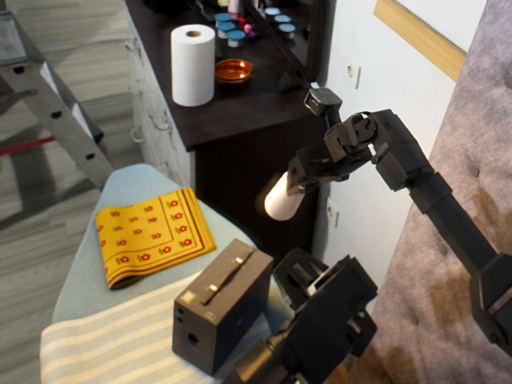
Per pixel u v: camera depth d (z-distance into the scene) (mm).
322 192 1893
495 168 932
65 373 829
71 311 926
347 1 1585
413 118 1359
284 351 502
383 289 1170
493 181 935
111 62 3089
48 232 2006
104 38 3313
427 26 1224
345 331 534
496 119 931
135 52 2187
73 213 2102
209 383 857
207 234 1114
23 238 1966
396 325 1127
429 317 1046
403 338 1107
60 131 1919
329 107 805
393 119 750
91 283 978
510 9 916
